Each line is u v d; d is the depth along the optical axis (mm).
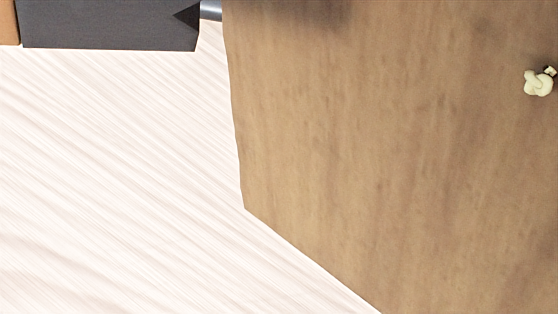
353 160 94
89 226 269
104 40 64
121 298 259
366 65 81
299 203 109
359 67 82
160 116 292
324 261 116
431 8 71
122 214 272
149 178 280
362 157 92
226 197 280
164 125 290
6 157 277
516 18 65
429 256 97
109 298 258
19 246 263
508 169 78
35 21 61
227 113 296
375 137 88
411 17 73
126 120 289
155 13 61
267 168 109
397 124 84
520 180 78
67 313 254
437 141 82
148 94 296
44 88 292
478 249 90
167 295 261
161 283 263
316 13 81
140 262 265
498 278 91
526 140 74
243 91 100
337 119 91
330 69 86
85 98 292
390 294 109
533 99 70
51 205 271
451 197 87
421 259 99
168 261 266
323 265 117
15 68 294
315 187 104
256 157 108
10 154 278
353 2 76
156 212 274
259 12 87
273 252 272
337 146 94
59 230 267
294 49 87
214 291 263
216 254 269
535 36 65
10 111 286
